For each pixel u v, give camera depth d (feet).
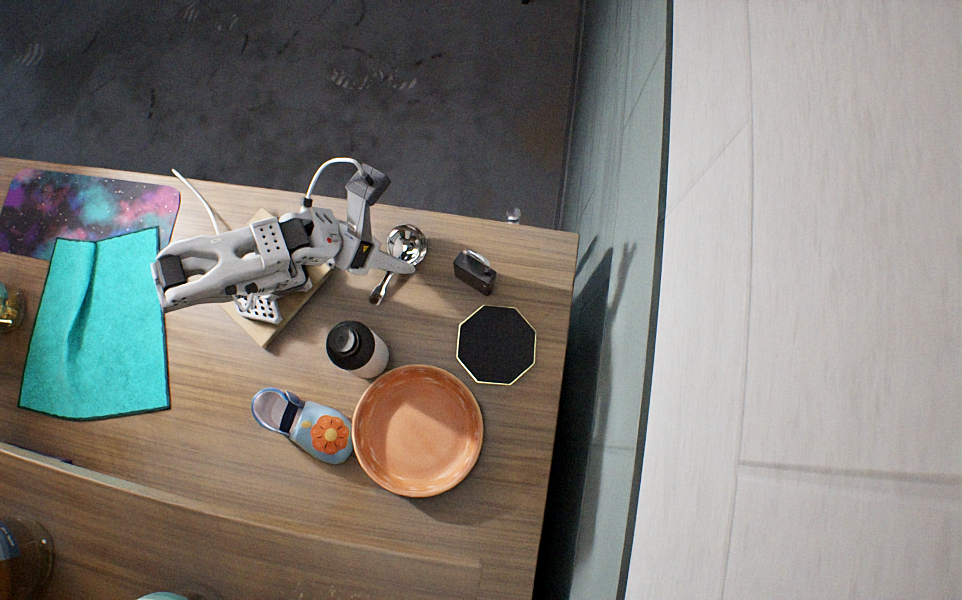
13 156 5.927
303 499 2.343
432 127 6.066
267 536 1.368
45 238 2.580
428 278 2.580
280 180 5.895
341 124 6.057
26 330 2.473
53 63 6.234
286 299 2.494
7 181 2.656
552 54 6.315
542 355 2.511
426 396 2.430
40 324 2.473
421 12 6.418
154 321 2.494
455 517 2.343
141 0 6.454
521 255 2.614
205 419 2.409
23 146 5.958
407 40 6.322
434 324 2.533
